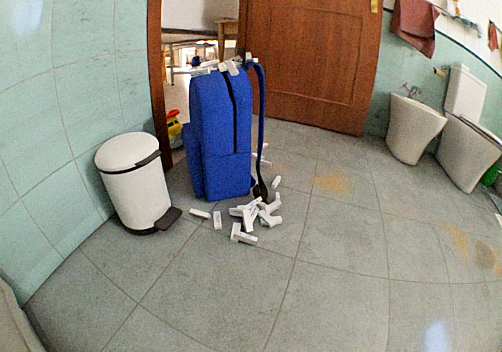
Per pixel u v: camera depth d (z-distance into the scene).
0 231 0.171
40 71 0.233
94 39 0.341
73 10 0.235
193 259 0.478
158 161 0.496
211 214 0.624
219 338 0.305
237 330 0.324
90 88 0.395
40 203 0.307
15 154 0.222
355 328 0.302
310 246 0.526
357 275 0.429
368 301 0.357
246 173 0.647
